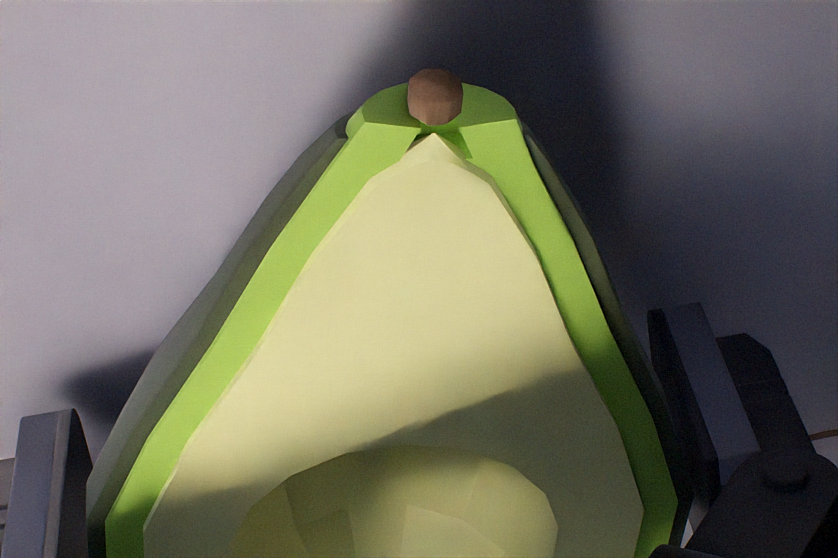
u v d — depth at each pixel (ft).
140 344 0.896
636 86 0.818
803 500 0.753
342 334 0.733
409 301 0.725
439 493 0.883
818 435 0.989
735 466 0.790
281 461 0.781
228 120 0.809
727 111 0.833
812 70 0.822
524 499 0.858
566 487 0.810
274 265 0.710
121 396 0.919
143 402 0.768
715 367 0.839
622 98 0.822
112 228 0.844
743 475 0.771
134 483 0.787
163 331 0.891
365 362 0.745
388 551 0.892
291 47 0.786
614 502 0.820
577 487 0.811
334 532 0.885
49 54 0.777
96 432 0.935
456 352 0.746
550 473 0.803
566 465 0.800
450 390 0.761
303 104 0.807
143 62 0.784
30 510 0.825
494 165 0.687
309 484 0.871
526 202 0.700
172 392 0.756
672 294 0.908
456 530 0.887
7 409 0.917
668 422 0.798
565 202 0.705
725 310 0.919
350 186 0.687
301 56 0.789
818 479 0.762
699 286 0.906
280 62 0.790
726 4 0.793
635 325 0.920
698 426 0.806
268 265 0.709
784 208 0.876
